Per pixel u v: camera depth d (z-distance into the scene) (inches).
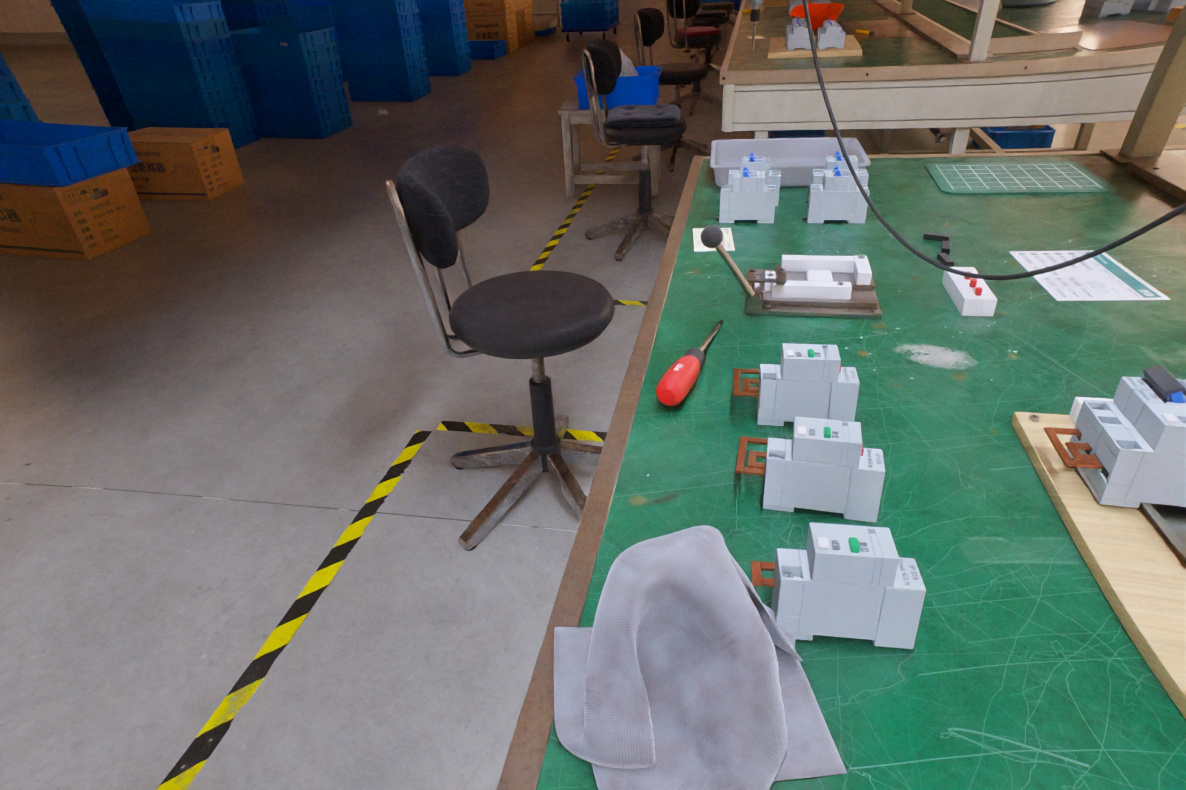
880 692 16.48
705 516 21.61
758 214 43.26
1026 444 23.61
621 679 15.07
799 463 20.71
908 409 26.00
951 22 119.73
